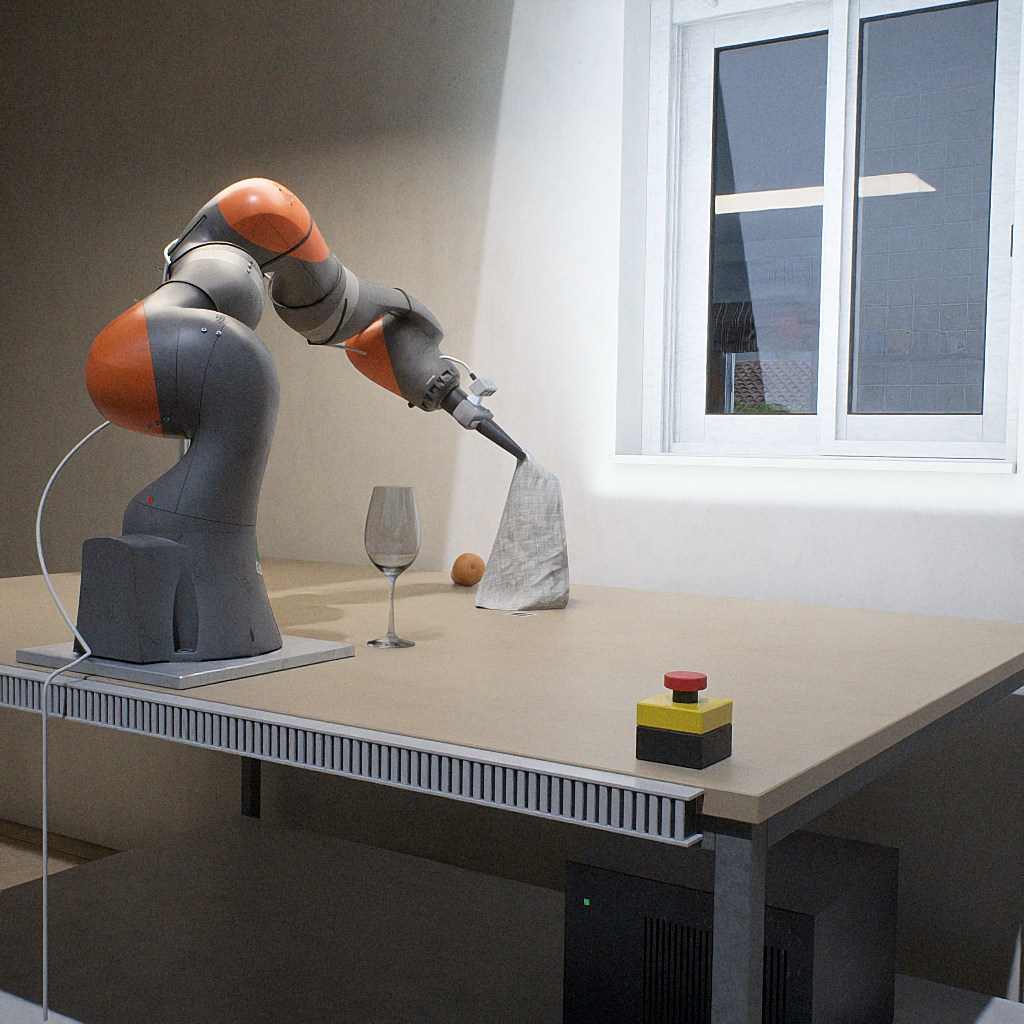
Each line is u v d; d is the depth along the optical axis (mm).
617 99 2692
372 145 3045
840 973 1899
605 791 1155
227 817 3386
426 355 2296
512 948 2406
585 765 1202
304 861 2880
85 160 3590
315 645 1758
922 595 2390
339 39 3087
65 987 2209
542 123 2792
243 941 2420
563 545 2303
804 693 1562
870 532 2438
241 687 1543
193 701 1472
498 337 2874
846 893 1906
